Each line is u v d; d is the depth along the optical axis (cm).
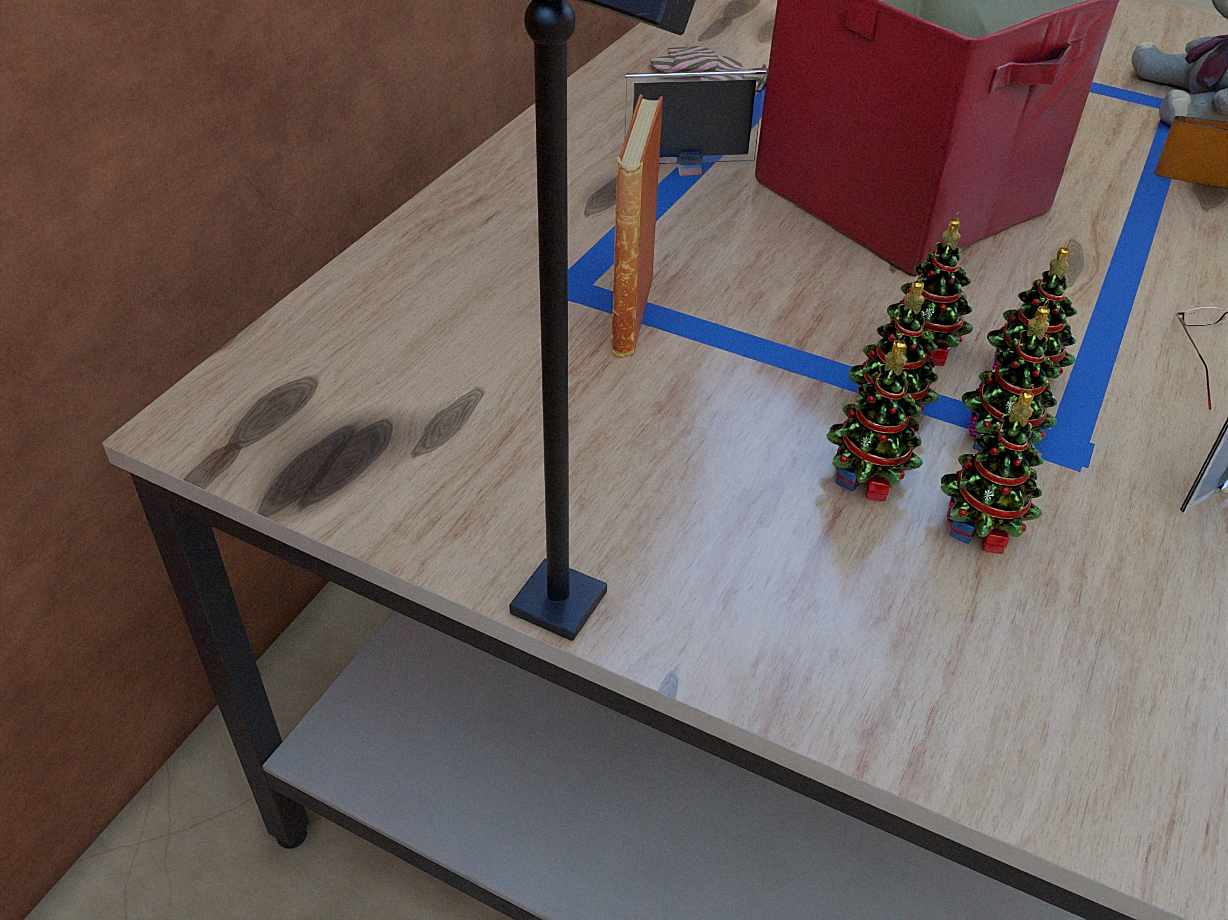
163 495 108.6
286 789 143.1
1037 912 130.2
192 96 129.4
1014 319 111.8
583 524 99.7
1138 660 90.2
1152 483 105.3
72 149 116.7
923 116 117.7
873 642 91.0
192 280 139.8
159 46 122.5
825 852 135.4
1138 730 85.3
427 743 145.1
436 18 167.9
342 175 160.3
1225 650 91.0
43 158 113.8
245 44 134.2
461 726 147.1
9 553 127.1
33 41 108.0
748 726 85.0
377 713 148.2
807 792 87.9
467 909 153.0
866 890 131.9
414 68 167.2
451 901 153.7
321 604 191.0
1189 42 167.9
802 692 87.3
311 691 178.2
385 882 155.5
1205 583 96.3
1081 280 129.8
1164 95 167.1
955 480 98.6
